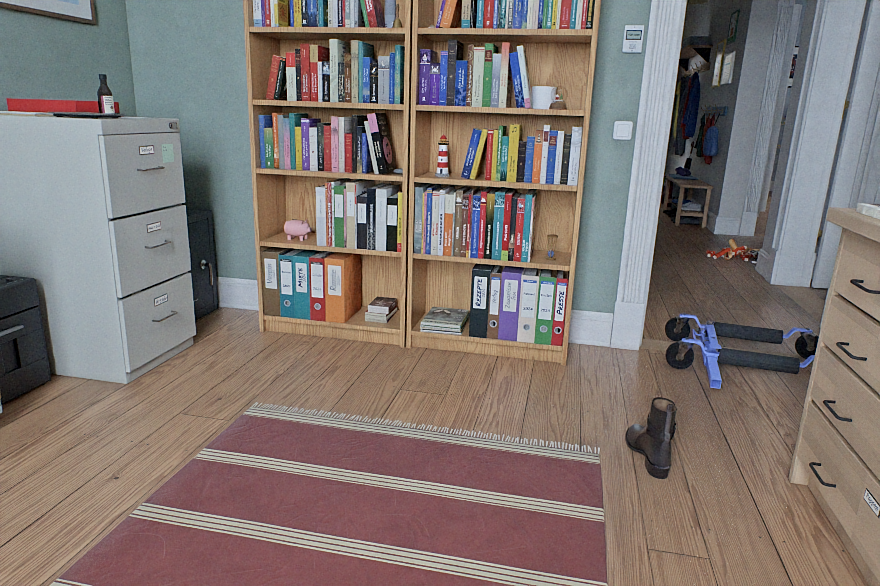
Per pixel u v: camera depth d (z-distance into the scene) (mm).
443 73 2675
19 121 2312
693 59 8523
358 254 3174
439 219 2820
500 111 2634
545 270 2956
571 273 2750
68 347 2546
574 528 1733
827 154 4152
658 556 1644
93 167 2298
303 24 2744
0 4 2498
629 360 2959
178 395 2452
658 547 1678
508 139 2693
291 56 2794
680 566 1610
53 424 2203
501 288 2848
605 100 2844
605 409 2457
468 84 2667
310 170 2923
